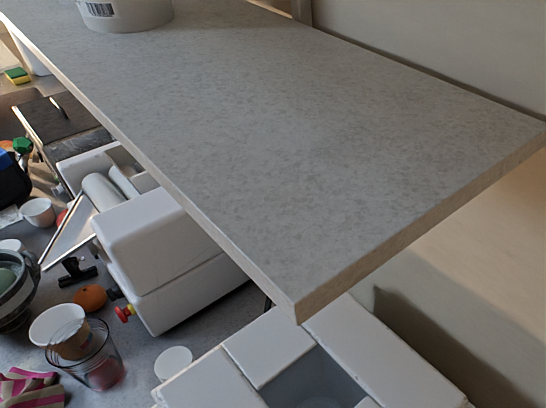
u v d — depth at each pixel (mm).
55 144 974
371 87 352
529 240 406
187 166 267
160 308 776
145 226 672
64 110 1032
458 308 545
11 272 777
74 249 755
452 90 350
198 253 771
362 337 535
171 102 329
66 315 800
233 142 288
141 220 681
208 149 281
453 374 637
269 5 533
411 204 242
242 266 225
